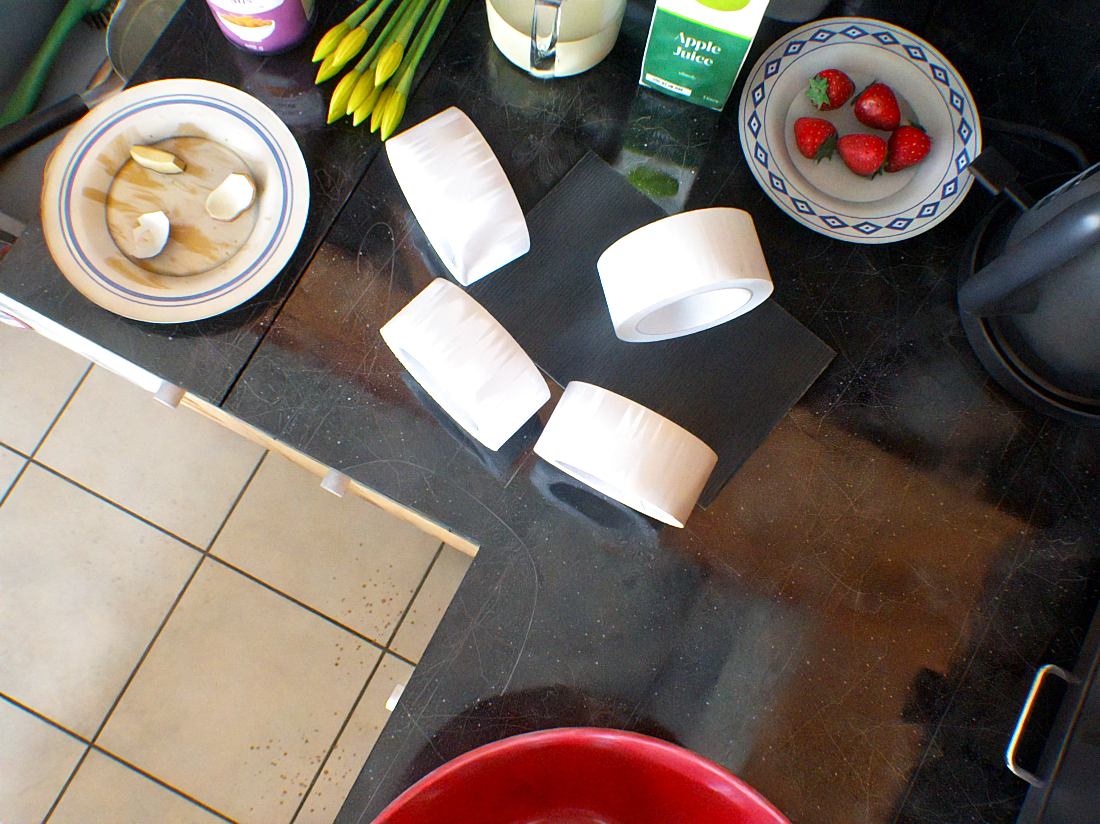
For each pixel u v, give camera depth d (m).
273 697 1.466
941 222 0.697
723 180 0.695
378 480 0.635
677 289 0.562
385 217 0.674
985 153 0.665
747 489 0.647
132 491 1.519
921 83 0.704
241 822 1.426
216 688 1.464
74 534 1.501
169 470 1.530
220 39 0.697
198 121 0.668
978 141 0.693
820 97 0.690
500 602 0.623
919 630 0.634
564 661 0.617
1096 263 0.562
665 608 0.628
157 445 1.537
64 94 0.949
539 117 0.697
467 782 0.516
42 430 1.532
